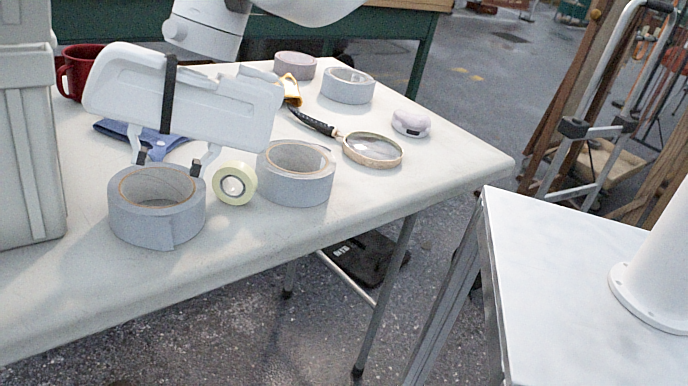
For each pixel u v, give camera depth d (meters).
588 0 10.522
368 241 1.780
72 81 0.716
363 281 1.587
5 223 0.422
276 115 0.846
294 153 0.674
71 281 0.427
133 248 0.484
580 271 0.582
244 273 0.527
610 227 0.702
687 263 0.483
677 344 0.494
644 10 1.927
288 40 2.769
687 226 0.478
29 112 0.386
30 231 0.442
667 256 0.500
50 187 0.433
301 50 2.817
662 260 0.505
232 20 0.441
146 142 0.668
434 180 0.756
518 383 0.410
